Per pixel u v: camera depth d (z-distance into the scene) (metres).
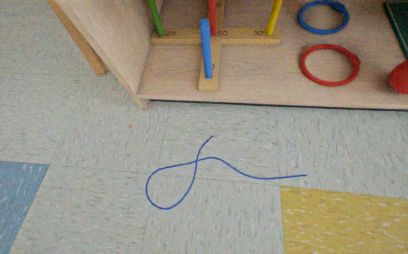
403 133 0.463
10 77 0.663
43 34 0.746
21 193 0.487
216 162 0.474
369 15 0.515
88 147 0.524
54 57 0.687
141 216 0.437
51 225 0.448
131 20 0.434
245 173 0.457
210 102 0.540
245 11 0.569
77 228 0.439
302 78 0.452
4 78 0.663
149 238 0.417
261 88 0.450
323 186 0.429
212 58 0.480
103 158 0.506
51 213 0.459
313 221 0.403
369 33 0.489
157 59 0.520
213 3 0.434
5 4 0.852
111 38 0.365
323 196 0.421
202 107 0.544
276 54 0.490
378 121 0.481
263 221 0.411
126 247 0.414
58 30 0.749
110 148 0.517
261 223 0.409
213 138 0.502
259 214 0.417
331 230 0.393
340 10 0.523
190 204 0.439
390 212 0.398
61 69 0.659
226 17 0.566
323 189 0.427
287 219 0.408
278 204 0.422
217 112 0.533
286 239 0.393
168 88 0.475
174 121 0.534
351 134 0.473
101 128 0.546
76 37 0.525
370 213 0.400
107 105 0.578
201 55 0.511
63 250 0.423
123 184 0.472
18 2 0.850
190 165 0.477
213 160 0.477
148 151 0.503
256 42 0.503
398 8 0.510
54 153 0.526
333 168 0.443
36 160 0.522
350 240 0.384
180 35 0.526
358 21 0.510
